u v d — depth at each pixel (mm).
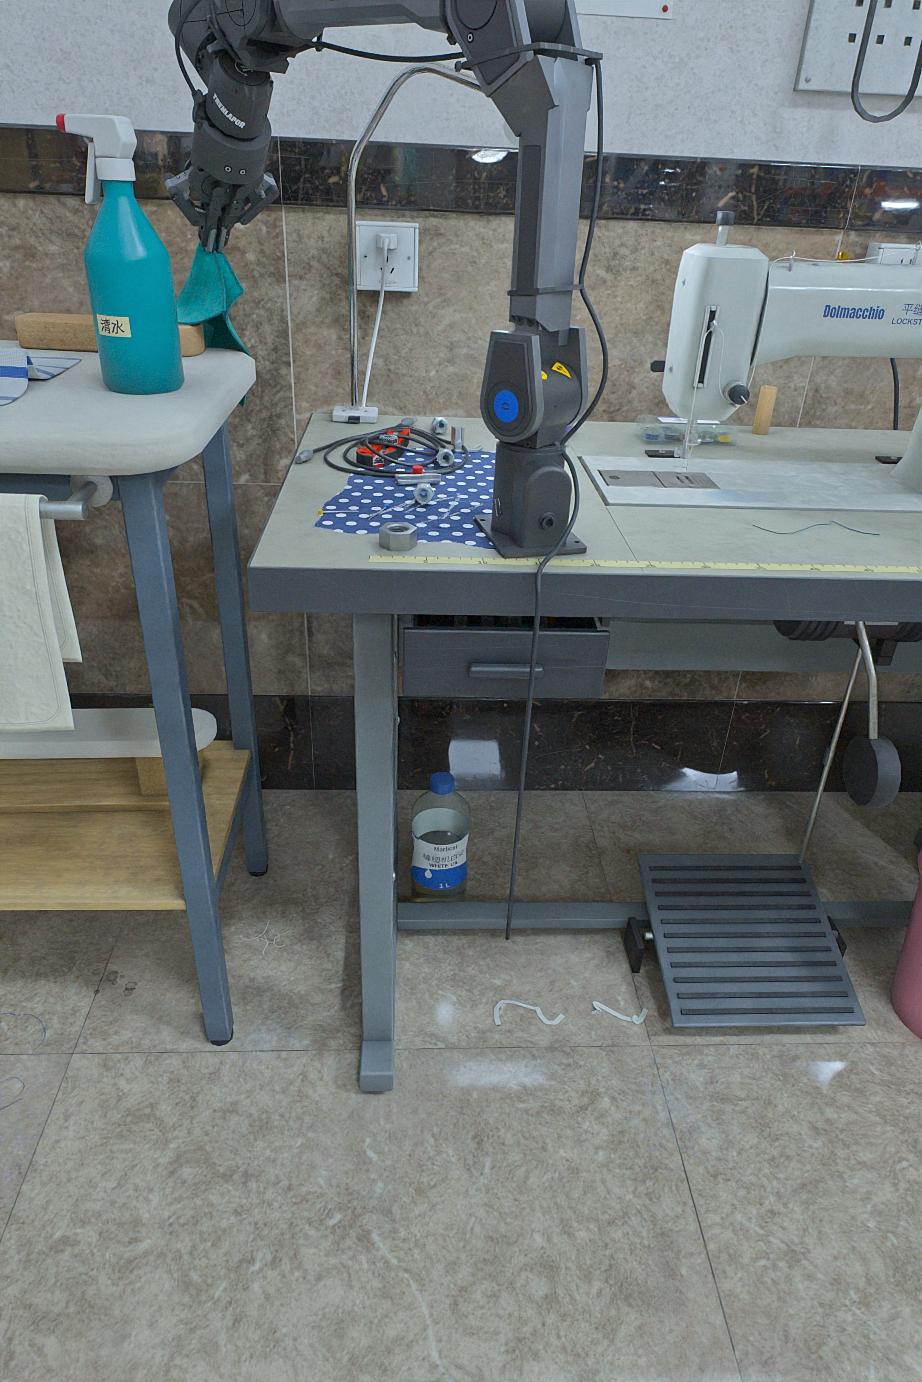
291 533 817
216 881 1142
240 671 1307
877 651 1183
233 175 914
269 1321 931
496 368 744
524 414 745
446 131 1204
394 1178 1068
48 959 1338
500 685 825
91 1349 902
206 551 1473
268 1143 1100
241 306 1285
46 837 1181
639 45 1165
